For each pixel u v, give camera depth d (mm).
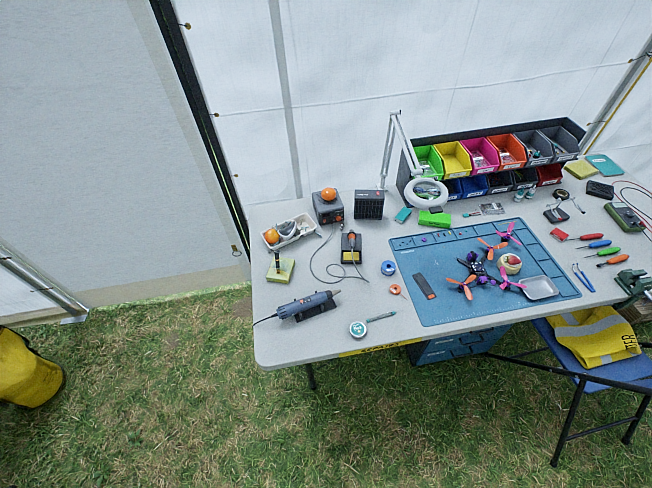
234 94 1153
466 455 1463
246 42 1036
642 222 1277
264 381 1706
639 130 1659
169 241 1667
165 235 1629
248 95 1165
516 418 1548
